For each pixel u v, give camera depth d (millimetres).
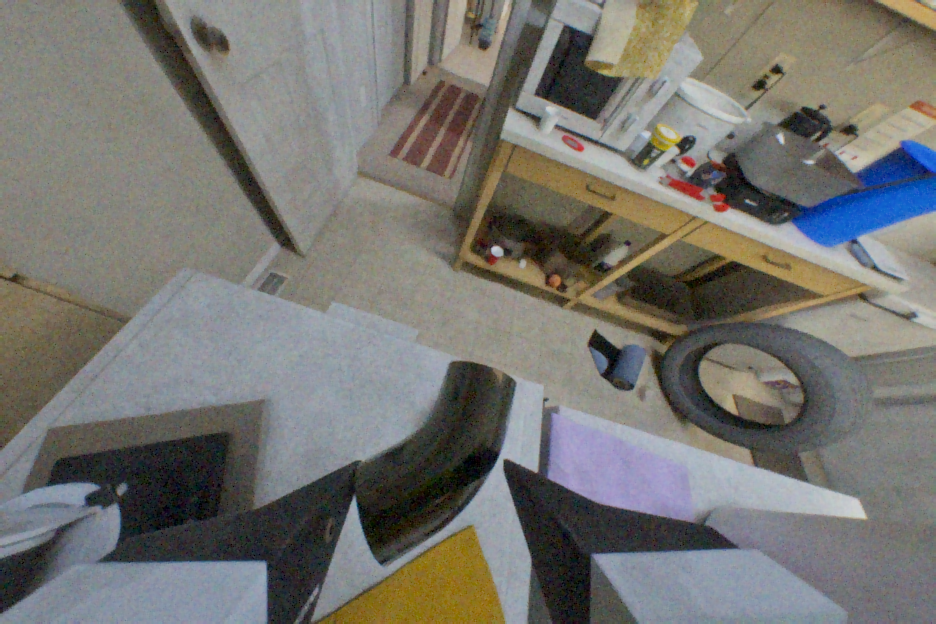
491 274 1689
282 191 1101
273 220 1314
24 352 296
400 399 342
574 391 1440
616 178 850
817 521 288
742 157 875
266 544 51
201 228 958
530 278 1535
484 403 98
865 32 790
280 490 274
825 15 783
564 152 823
